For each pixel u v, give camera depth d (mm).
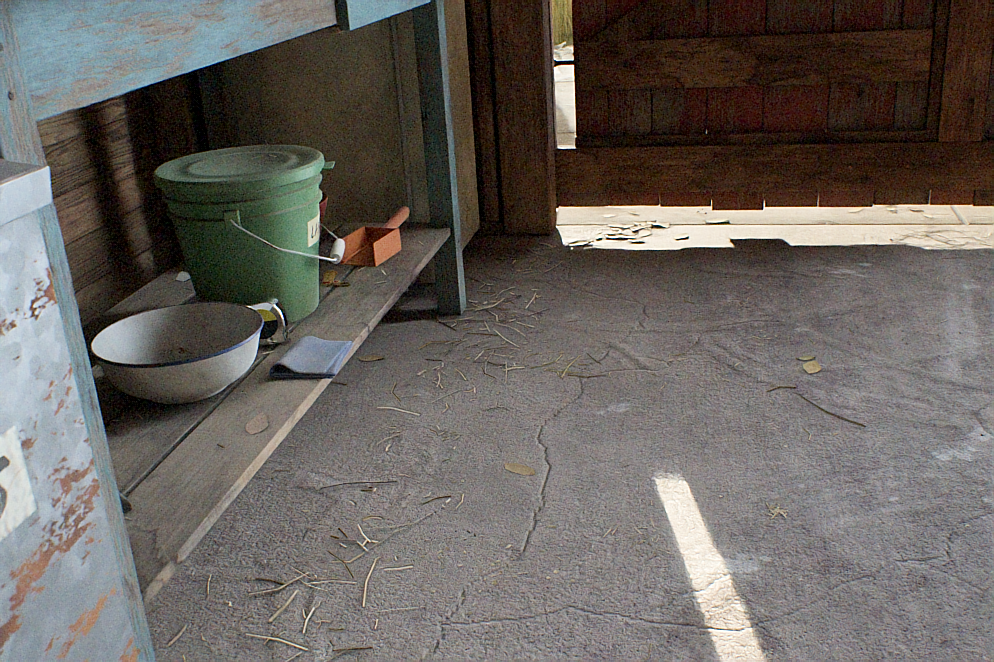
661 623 1352
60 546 821
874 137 2829
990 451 1707
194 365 1490
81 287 2143
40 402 793
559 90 5312
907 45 2720
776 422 1846
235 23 1305
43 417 797
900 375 1992
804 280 2508
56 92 958
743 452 1754
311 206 1804
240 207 1722
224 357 1515
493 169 2933
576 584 1441
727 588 1412
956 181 2822
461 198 2721
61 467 820
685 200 3012
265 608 1433
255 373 1653
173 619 1423
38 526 793
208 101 2357
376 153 2429
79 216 2133
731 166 2926
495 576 1470
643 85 2891
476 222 2893
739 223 2975
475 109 2971
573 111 4724
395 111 2383
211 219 1732
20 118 895
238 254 1760
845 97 2821
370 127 2408
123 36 1063
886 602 1364
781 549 1488
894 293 2393
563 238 2944
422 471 1760
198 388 1518
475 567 1493
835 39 2749
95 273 2190
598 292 2518
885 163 2841
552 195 2969
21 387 771
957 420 1812
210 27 1242
